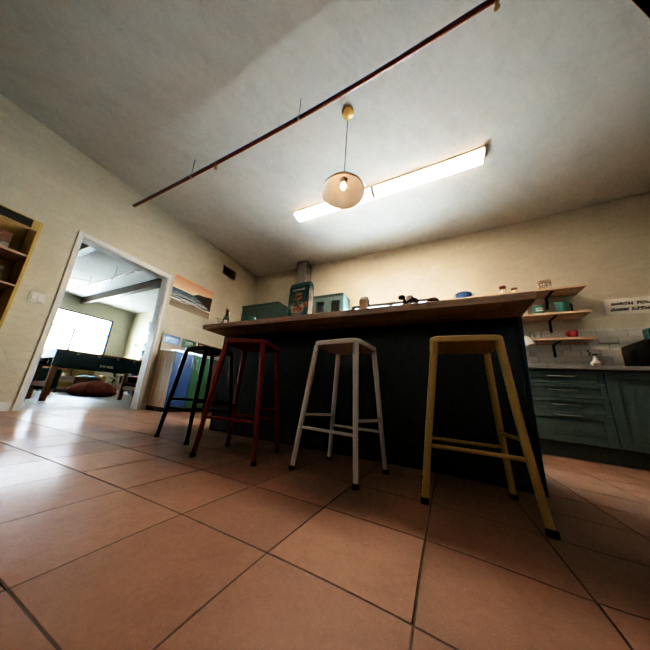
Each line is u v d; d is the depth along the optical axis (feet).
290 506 2.608
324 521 2.349
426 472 3.089
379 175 10.335
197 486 2.948
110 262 19.776
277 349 5.271
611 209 10.906
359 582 1.615
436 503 3.057
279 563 1.721
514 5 6.137
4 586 1.462
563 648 1.362
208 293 15.788
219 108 8.484
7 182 8.935
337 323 5.750
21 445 4.367
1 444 4.391
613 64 7.014
